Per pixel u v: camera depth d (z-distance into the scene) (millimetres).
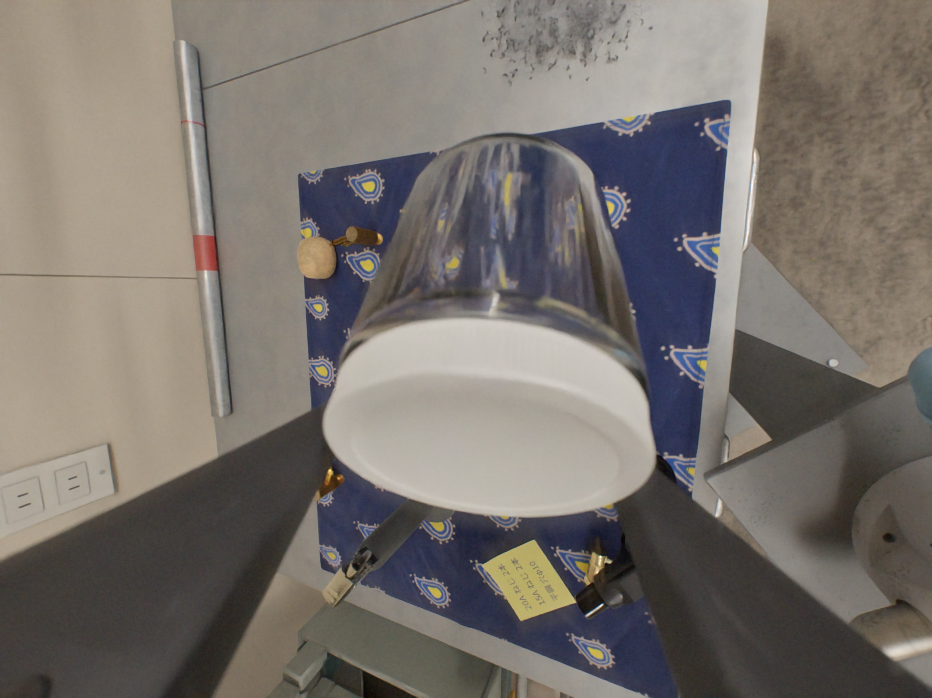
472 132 384
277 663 778
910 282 872
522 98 360
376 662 636
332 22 433
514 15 353
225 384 583
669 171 318
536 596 423
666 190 321
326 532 550
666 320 334
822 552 282
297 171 483
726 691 55
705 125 304
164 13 531
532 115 358
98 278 482
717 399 328
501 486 95
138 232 518
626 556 256
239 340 573
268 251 523
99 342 487
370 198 443
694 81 304
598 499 92
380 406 72
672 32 306
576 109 342
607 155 336
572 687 422
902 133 845
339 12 428
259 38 479
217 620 54
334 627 702
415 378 62
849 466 268
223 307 578
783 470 285
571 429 69
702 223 314
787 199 941
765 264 965
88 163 467
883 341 904
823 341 939
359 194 449
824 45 877
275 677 775
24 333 426
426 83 397
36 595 51
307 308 507
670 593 71
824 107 891
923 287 864
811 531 283
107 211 487
